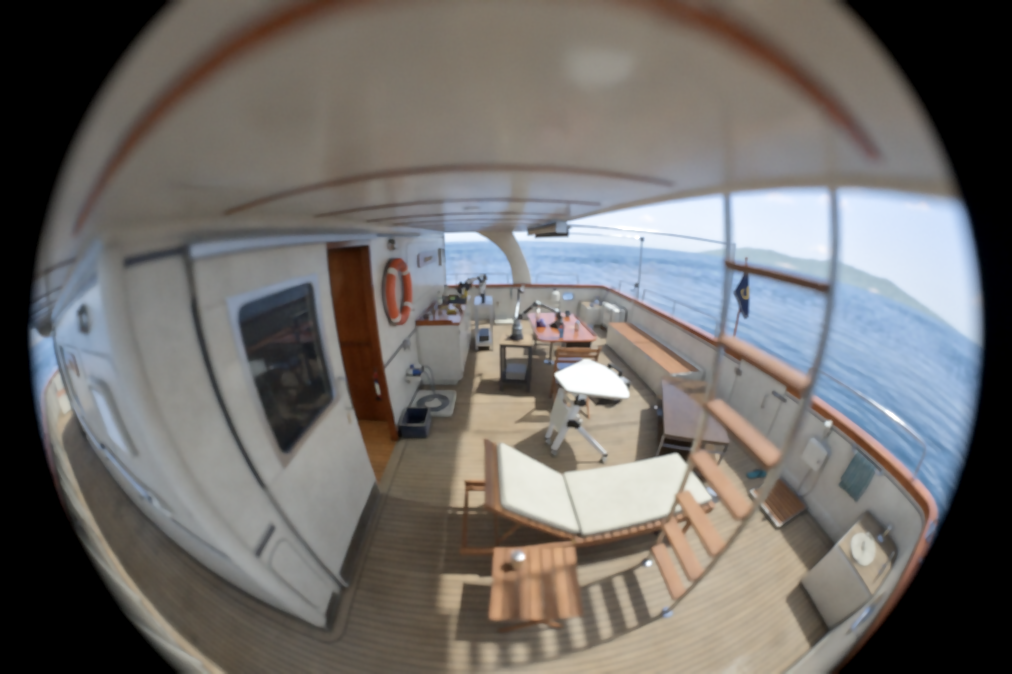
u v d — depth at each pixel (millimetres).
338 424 1509
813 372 449
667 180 662
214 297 645
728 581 1022
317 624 755
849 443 1007
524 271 6603
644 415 3072
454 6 121
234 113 172
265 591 638
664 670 590
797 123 168
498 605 919
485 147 517
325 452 1321
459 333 3617
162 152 140
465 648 889
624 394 2158
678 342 3794
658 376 3437
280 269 1019
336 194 828
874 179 142
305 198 786
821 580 520
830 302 386
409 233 3189
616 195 1015
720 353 868
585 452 2550
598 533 1379
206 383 627
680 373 3147
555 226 2548
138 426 309
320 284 1370
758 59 101
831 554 568
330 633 792
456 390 3719
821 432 1338
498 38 170
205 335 616
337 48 143
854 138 105
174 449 421
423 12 123
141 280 342
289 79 163
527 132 431
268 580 610
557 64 213
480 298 5258
